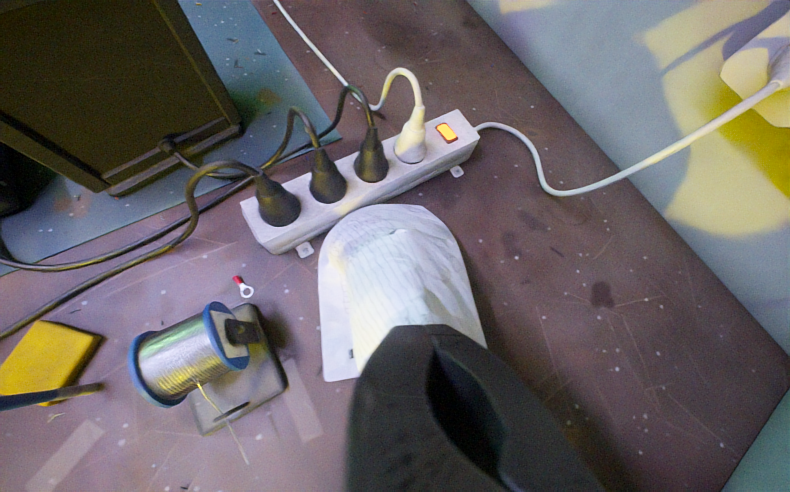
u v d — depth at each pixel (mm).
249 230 315
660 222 408
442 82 435
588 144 438
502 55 477
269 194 245
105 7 202
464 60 459
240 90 372
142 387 191
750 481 290
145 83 252
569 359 321
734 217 350
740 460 313
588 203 400
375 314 186
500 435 85
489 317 324
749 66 257
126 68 235
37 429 234
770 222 326
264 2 435
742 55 257
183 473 239
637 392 321
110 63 226
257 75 385
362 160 289
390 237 225
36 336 245
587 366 322
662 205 411
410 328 138
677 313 363
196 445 246
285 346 282
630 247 386
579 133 443
